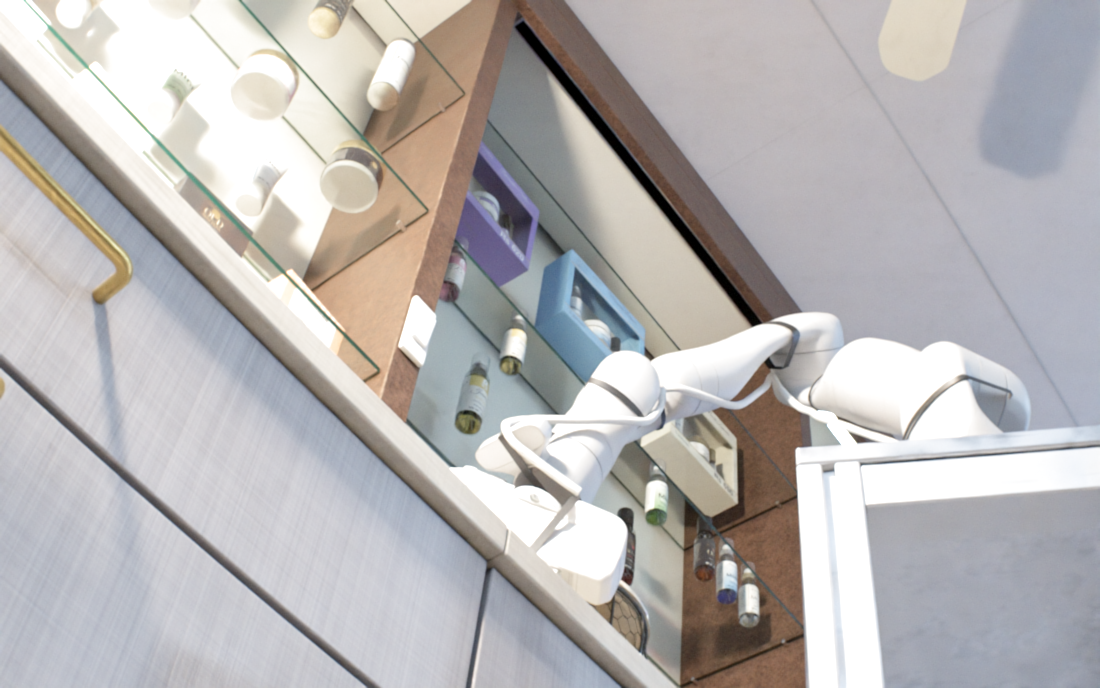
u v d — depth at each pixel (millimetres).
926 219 2778
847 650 704
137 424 761
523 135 2329
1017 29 2493
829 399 1398
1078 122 2600
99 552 693
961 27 2505
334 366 930
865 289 2901
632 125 2249
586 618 1062
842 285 2900
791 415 2388
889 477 795
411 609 902
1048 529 781
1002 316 2911
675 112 2681
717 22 2552
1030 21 2480
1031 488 767
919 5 2198
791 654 1979
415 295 1448
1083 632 891
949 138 2655
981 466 789
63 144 816
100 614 674
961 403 1080
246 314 887
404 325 1402
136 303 806
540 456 1226
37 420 696
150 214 843
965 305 2902
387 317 1438
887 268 2862
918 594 879
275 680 761
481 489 1229
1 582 628
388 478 949
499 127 2323
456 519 988
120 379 765
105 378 755
